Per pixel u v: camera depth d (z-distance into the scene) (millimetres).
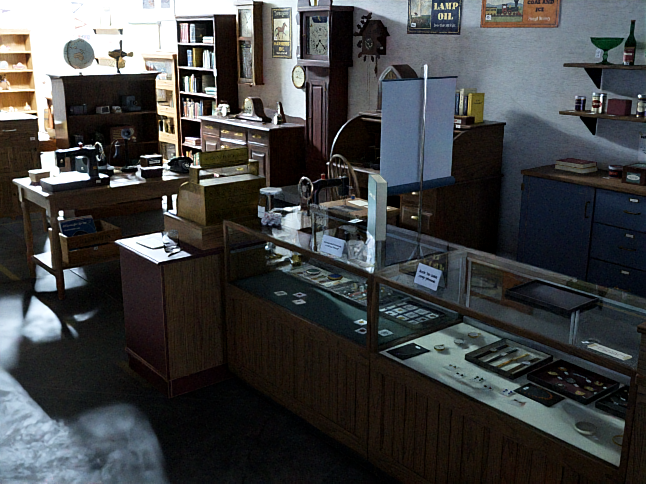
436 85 4899
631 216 4593
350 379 3118
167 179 5495
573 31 5189
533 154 5618
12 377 4041
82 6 11688
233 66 8515
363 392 3053
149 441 3419
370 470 3188
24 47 12456
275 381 3591
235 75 8557
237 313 3764
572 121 5314
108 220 7377
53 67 12835
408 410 2863
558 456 2331
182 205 3952
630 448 2127
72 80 6976
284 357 3490
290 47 7717
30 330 4673
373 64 6803
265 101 8237
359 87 7002
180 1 9310
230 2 8446
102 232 5447
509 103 5710
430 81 4856
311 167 7398
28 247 5581
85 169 5553
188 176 5612
